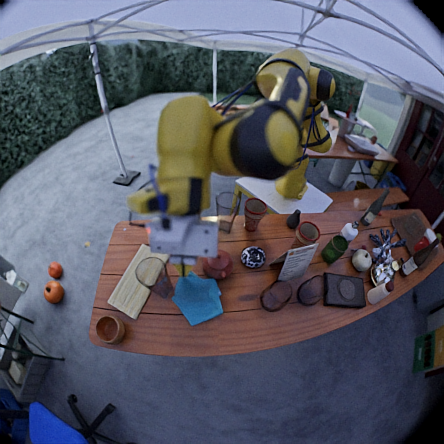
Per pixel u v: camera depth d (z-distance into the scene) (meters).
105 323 0.410
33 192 2.207
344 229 0.544
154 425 0.565
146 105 5.532
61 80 2.991
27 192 2.233
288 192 0.852
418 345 0.529
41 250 1.427
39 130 3.096
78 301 1.127
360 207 1.177
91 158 2.762
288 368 0.835
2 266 1.005
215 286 0.512
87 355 0.848
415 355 0.493
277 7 1.321
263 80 0.279
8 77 1.343
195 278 0.318
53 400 0.482
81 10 0.455
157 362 0.894
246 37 2.643
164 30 1.562
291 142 0.186
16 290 0.916
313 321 0.423
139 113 4.714
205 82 6.355
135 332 0.416
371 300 0.417
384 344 0.748
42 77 2.398
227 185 2.075
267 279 0.529
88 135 3.797
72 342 0.888
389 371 0.552
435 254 0.462
